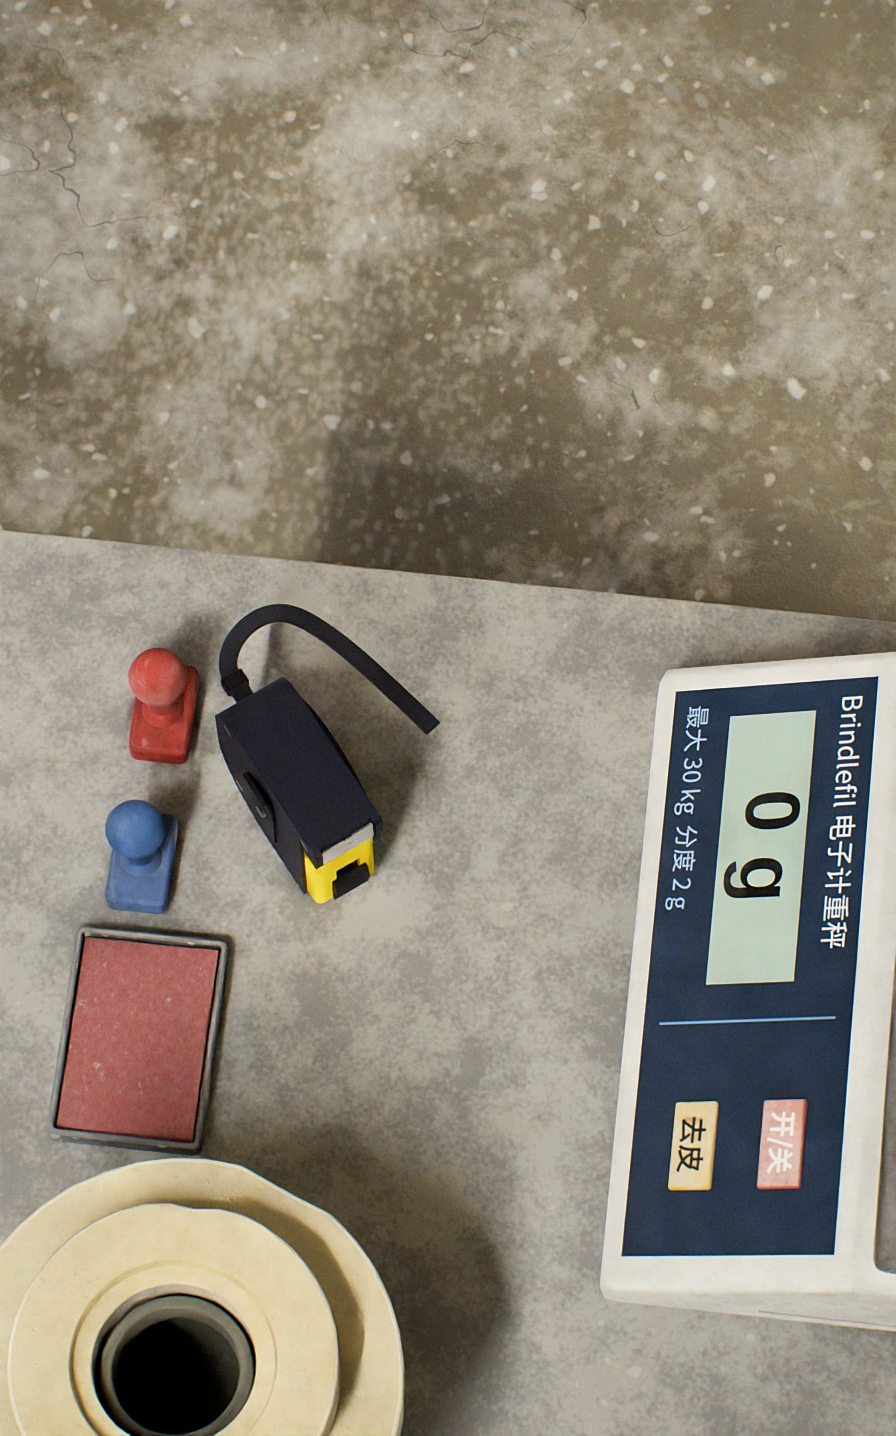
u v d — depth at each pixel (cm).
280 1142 182.2
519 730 189.6
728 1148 175.8
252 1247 162.4
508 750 189.3
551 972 185.3
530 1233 180.8
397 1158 182.0
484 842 187.6
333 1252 165.4
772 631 191.6
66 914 186.0
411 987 184.9
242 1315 162.0
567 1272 180.1
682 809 183.4
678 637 191.5
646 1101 178.5
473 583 192.4
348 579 192.4
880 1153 171.5
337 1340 161.2
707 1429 177.6
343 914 186.2
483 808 188.2
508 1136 182.4
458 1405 177.9
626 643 191.3
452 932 185.9
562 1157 182.1
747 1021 177.8
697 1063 178.1
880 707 180.9
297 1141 182.2
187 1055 182.5
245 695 183.2
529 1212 181.1
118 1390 173.4
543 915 186.3
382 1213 181.0
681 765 184.3
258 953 185.4
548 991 184.9
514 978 185.1
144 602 191.8
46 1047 183.7
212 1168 166.6
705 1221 175.0
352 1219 180.9
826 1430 177.6
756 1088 176.3
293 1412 159.9
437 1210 181.1
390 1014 184.4
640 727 189.8
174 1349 174.3
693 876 181.8
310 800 179.1
